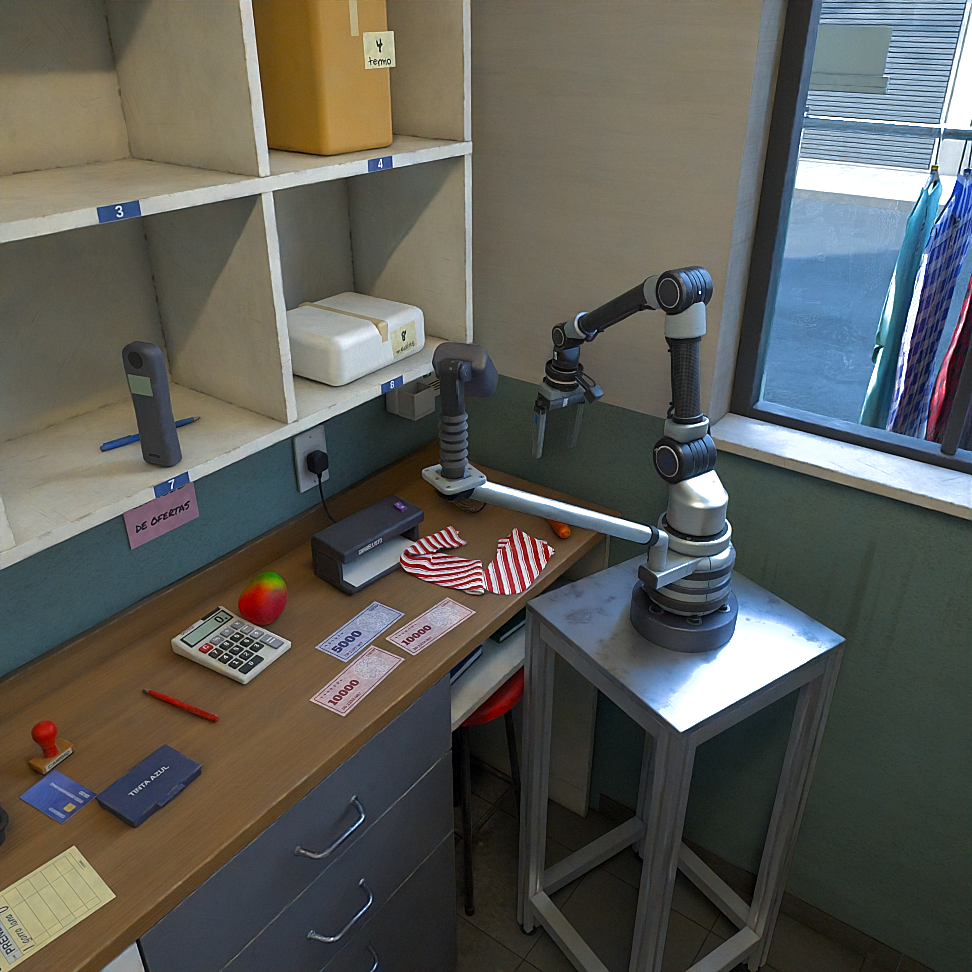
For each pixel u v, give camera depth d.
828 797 1.793
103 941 0.967
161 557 1.437
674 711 1.296
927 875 1.723
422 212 1.449
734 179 1.423
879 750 1.678
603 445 1.786
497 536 1.715
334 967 1.385
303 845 1.220
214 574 1.519
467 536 1.714
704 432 1.348
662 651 1.417
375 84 1.228
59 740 1.210
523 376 1.839
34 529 0.968
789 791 1.602
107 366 1.251
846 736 1.710
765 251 1.544
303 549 1.670
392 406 1.773
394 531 1.584
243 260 1.136
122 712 1.281
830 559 1.584
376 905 1.438
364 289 1.597
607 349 1.691
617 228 1.580
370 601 1.525
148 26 1.071
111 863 1.055
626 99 1.477
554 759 2.207
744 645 1.431
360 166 1.184
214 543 1.522
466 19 1.272
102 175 1.067
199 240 1.173
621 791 2.162
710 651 1.418
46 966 0.941
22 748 1.218
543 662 1.568
